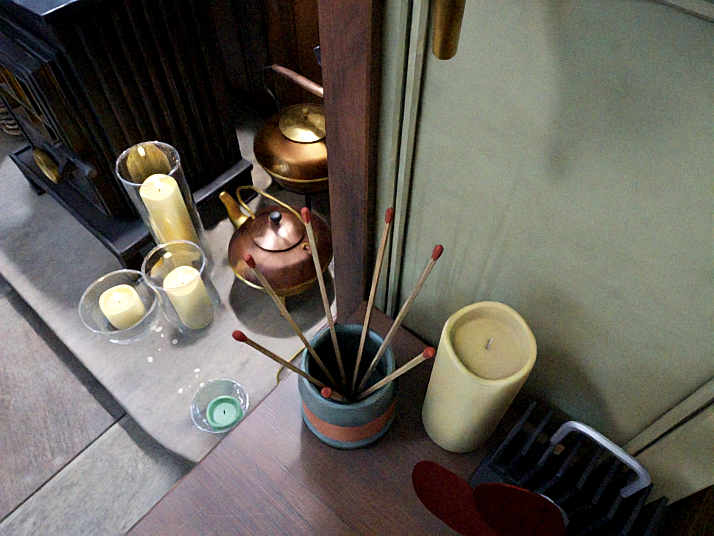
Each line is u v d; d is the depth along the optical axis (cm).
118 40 80.7
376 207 47.2
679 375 36.9
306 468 45.7
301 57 115.0
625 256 33.6
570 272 37.8
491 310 37.9
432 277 50.6
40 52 79.2
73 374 106.3
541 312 42.8
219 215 120.8
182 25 87.1
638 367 39.2
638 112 27.3
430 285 51.8
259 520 43.3
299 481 45.1
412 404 48.9
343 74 36.8
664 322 34.8
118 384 97.6
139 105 89.9
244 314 106.1
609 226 33.0
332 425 42.6
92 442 98.8
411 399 49.2
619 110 27.9
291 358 99.7
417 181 43.0
